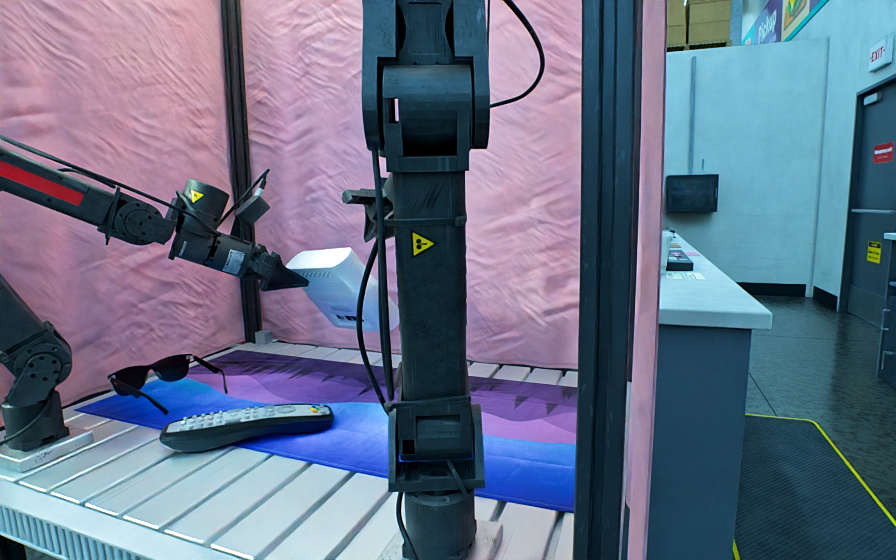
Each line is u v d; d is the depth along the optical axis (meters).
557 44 0.860
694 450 1.022
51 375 0.606
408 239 0.355
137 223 0.652
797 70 5.348
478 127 0.332
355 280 0.741
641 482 0.377
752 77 5.505
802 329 4.231
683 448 1.029
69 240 0.796
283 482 0.566
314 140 1.050
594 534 0.328
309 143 1.057
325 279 0.767
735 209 5.759
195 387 0.865
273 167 1.105
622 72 0.276
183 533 0.471
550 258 0.916
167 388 0.861
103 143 0.836
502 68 0.898
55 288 0.771
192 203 0.703
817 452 2.141
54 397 0.627
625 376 0.301
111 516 0.504
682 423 1.023
